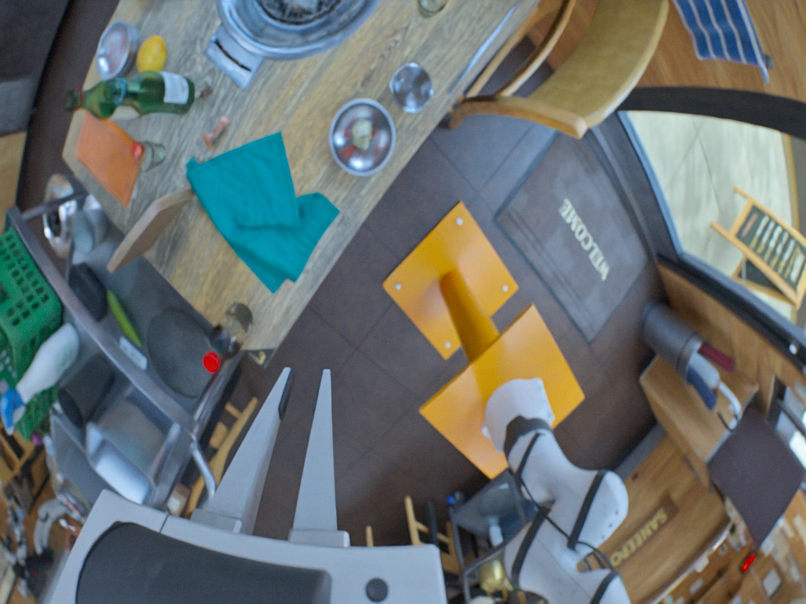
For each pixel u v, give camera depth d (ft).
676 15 1.308
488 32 1.556
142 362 2.853
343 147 1.743
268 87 1.609
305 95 1.645
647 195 3.832
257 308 2.064
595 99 1.402
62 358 1.377
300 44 1.569
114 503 0.219
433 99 1.692
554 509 1.525
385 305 4.697
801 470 1.311
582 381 5.450
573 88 1.571
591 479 1.467
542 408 2.183
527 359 2.350
